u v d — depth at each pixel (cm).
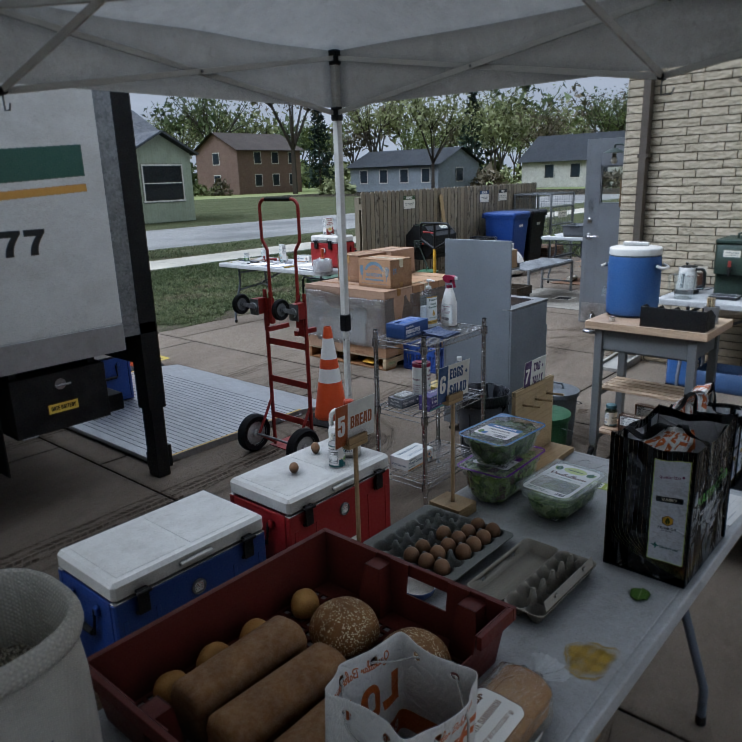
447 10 271.0
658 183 610.9
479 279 448.3
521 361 457.7
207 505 290.2
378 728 90.8
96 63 244.6
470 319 459.6
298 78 313.1
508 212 1241.5
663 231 617.0
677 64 234.1
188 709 126.7
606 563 183.2
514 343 446.9
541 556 187.0
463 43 282.8
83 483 423.8
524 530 201.2
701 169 586.4
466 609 146.1
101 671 134.0
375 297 633.5
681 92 584.5
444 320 396.7
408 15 281.1
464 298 459.0
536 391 245.9
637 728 226.4
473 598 149.4
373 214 1071.3
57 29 230.6
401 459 389.0
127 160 378.6
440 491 397.7
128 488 414.7
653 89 593.4
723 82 562.4
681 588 171.8
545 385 250.4
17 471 444.9
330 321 678.1
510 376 449.7
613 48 245.1
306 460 333.0
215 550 265.5
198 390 588.4
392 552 187.6
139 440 478.5
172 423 510.0
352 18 294.5
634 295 406.2
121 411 540.5
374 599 162.8
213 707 125.8
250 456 456.5
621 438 173.5
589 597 169.0
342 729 94.6
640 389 417.5
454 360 475.6
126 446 468.4
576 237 1057.7
